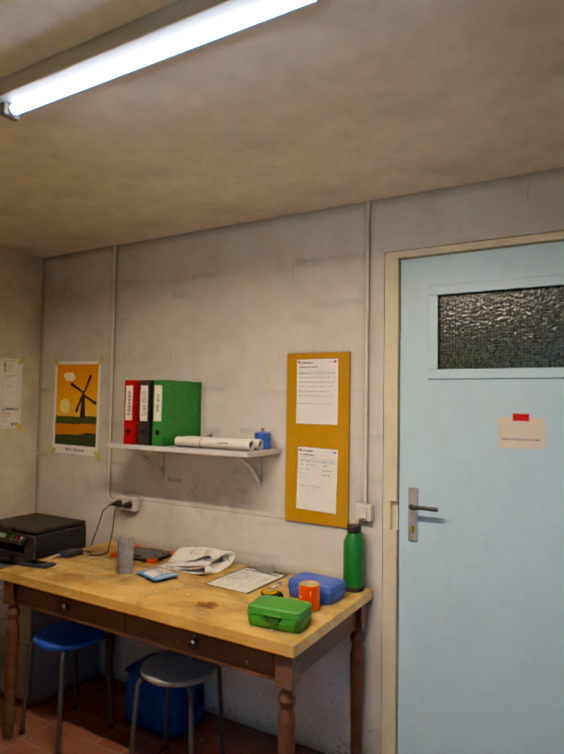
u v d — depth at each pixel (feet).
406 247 8.111
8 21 4.565
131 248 10.824
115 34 4.614
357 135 6.392
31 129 6.376
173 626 7.098
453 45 4.776
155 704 8.796
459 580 7.616
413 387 8.050
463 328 7.796
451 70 5.130
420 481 7.939
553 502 7.094
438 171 7.332
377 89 5.458
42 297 12.064
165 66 5.141
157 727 8.753
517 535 7.284
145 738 8.676
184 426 9.424
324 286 8.735
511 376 7.376
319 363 8.670
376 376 8.248
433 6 4.315
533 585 7.164
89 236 10.471
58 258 11.864
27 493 11.734
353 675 7.904
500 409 7.456
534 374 7.240
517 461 7.324
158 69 5.189
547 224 7.199
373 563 8.141
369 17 4.449
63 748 8.393
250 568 8.941
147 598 7.524
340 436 8.445
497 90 5.441
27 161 7.231
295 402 8.851
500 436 7.440
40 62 5.083
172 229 9.967
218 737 8.733
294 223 9.053
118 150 6.873
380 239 8.313
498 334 7.564
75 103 5.804
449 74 5.193
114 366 10.906
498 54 4.887
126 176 7.660
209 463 9.674
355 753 7.862
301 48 4.849
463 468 7.657
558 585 7.024
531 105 5.700
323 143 6.601
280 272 9.142
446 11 4.367
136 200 8.564
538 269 7.304
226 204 8.673
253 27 4.589
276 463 9.017
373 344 8.293
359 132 6.321
